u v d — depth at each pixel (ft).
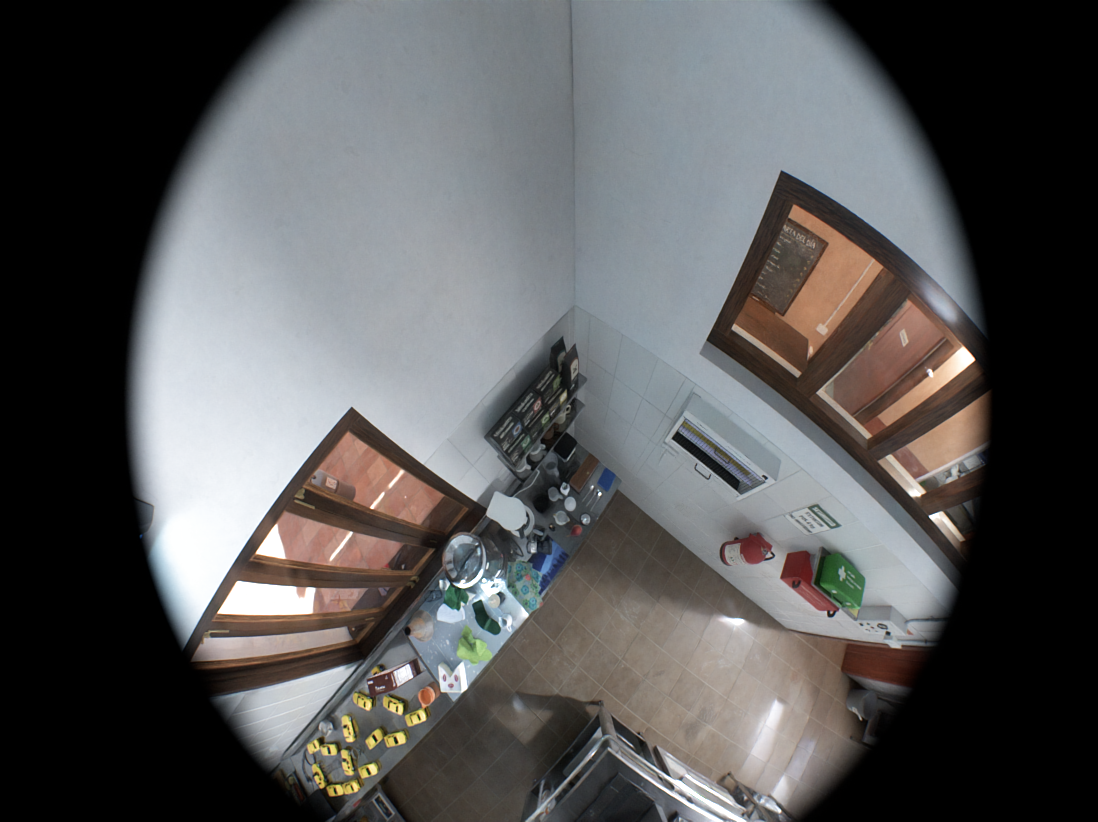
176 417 0.602
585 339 4.537
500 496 4.699
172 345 0.514
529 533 5.313
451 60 1.034
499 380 3.487
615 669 5.811
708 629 6.023
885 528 1.745
